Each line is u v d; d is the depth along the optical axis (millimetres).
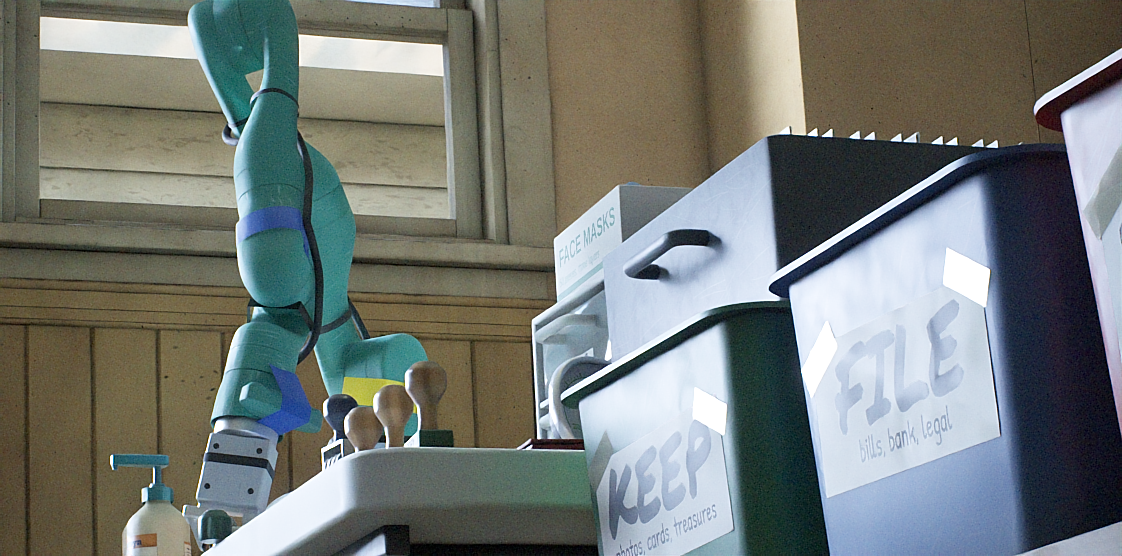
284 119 2743
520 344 4027
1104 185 1186
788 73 3970
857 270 1435
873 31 3995
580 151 4160
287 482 3840
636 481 1709
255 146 2719
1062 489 1267
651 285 2277
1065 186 1297
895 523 1400
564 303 2566
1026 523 1274
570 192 4136
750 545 1563
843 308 1452
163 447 3785
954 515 1339
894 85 3984
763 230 2059
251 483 2565
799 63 3936
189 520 2564
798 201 2046
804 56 3940
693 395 1627
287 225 2660
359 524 1889
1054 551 1153
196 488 3788
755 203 2074
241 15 2785
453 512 1859
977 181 1310
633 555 1715
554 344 2571
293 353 2631
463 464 1853
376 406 1977
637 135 4203
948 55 4034
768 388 1572
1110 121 1181
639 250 2305
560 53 4191
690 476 1632
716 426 1597
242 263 2646
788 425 1570
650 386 1687
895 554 1400
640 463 1703
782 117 3985
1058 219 1292
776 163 2050
